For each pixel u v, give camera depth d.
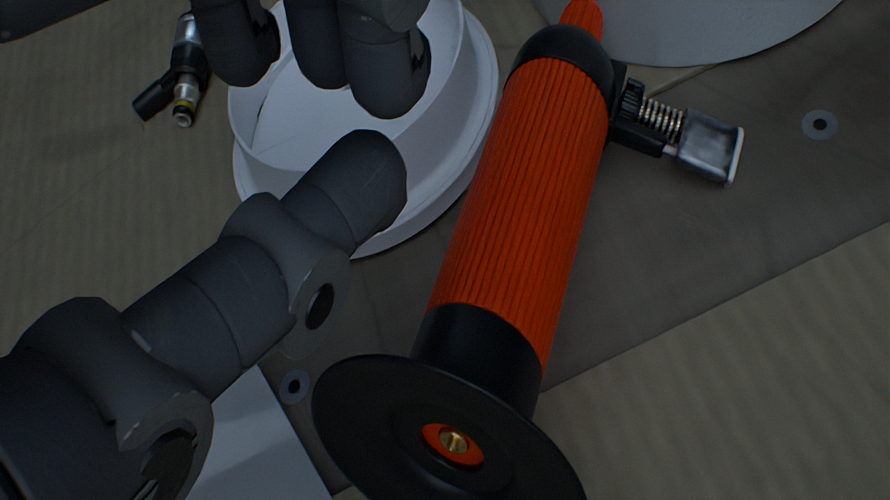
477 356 0.193
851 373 0.221
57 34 0.435
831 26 0.291
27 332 0.107
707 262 0.255
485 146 0.245
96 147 0.372
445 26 0.335
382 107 0.134
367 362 0.176
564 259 0.221
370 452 0.211
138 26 0.417
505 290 0.204
